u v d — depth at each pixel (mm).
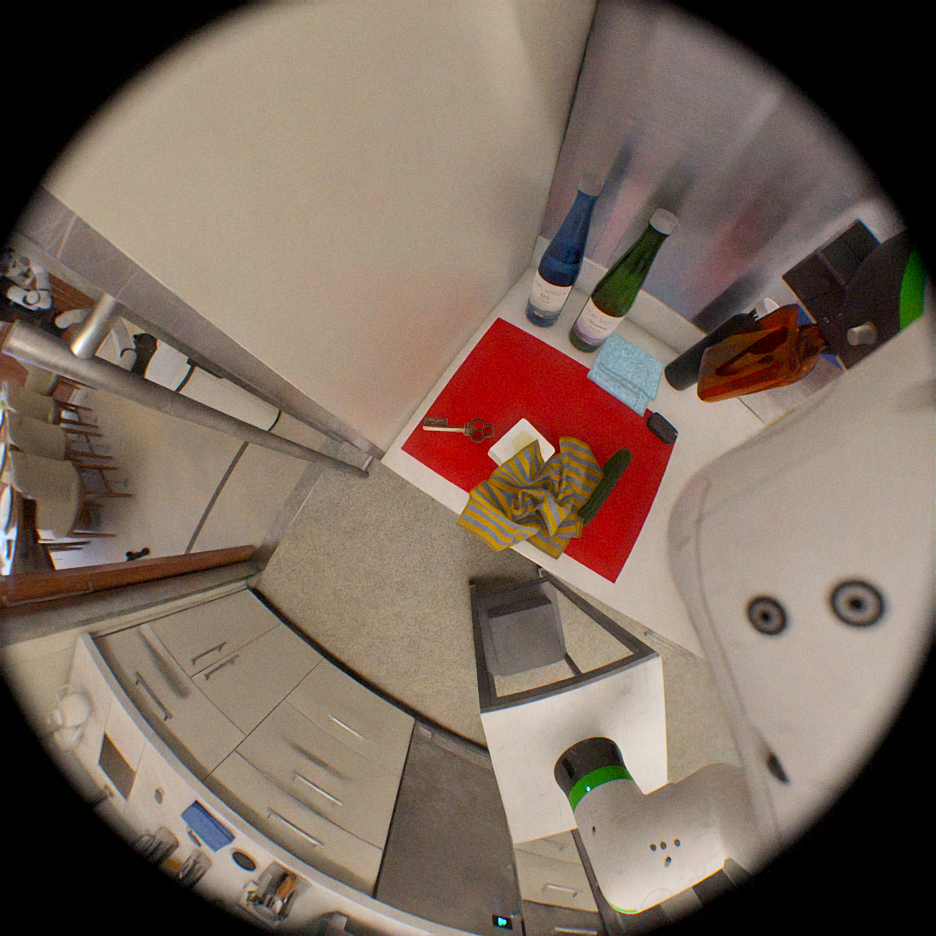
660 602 390
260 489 1361
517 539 412
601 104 192
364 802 521
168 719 397
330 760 611
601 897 343
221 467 1390
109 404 1530
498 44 92
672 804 183
